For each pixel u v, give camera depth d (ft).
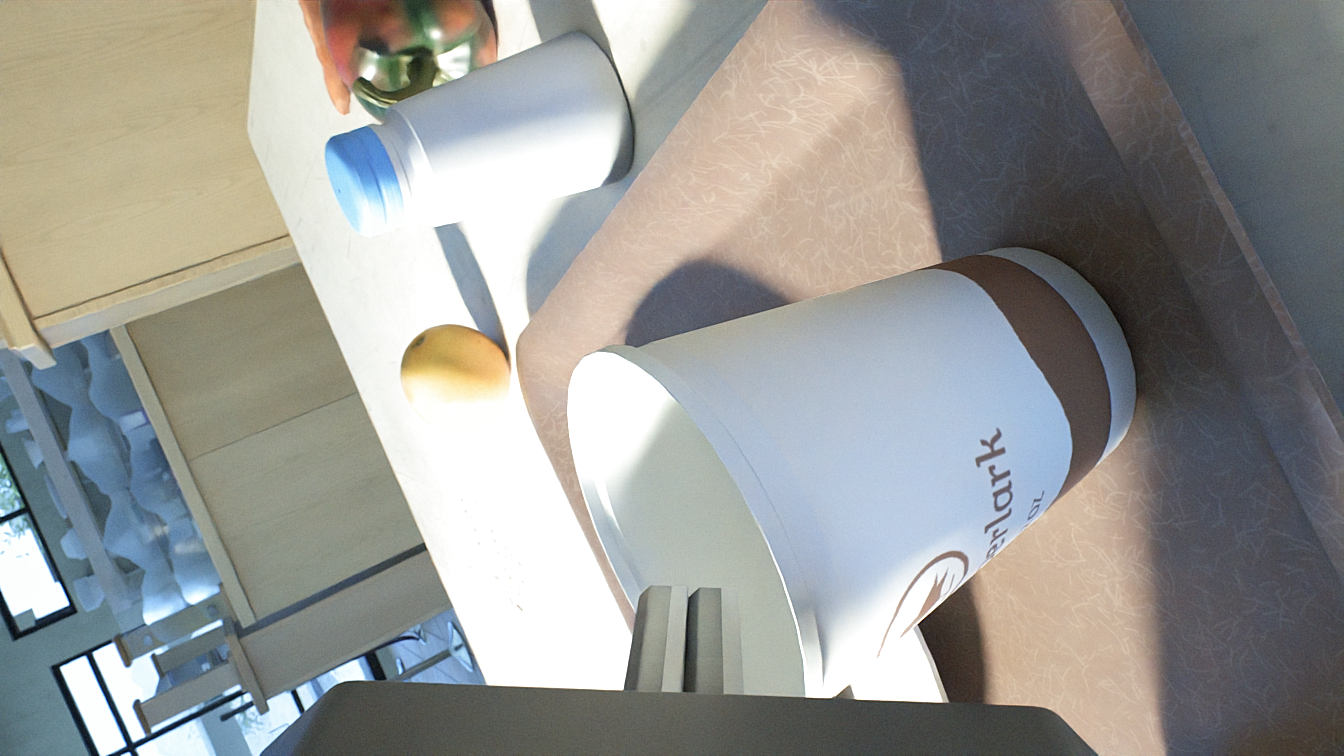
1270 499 0.769
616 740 0.419
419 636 24.160
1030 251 0.855
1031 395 0.754
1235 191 0.713
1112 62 0.671
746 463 0.632
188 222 7.998
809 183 1.095
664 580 0.887
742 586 0.889
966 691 1.206
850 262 1.087
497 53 1.679
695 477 0.906
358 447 14.179
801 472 0.650
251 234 8.163
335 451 14.059
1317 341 0.704
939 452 0.703
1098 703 1.018
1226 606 0.840
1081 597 0.981
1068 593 0.994
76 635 29.276
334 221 3.203
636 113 1.371
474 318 2.339
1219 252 0.658
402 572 14.214
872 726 0.431
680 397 0.654
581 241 1.678
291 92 3.036
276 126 3.407
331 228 3.280
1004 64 0.824
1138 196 0.759
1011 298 0.791
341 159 1.271
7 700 28.497
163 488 30.467
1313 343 0.707
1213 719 0.898
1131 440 0.859
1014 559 1.043
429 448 3.280
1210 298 0.675
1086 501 0.928
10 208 7.550
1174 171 0.663
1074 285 0.819
